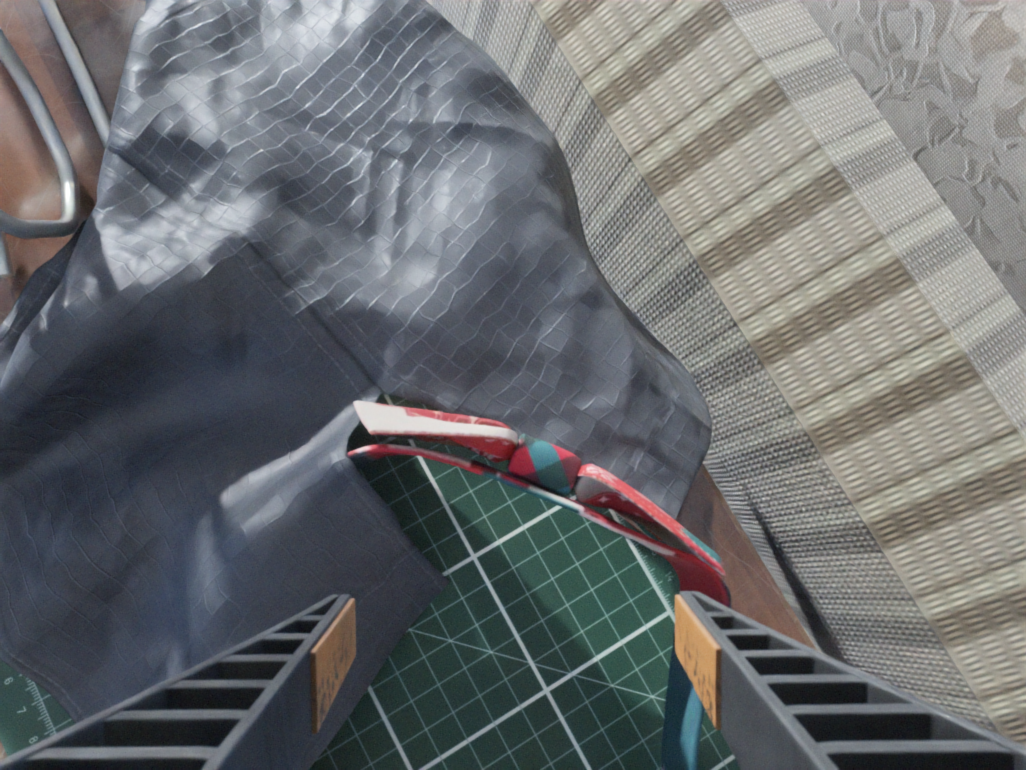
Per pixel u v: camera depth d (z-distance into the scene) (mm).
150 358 211
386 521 195
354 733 211
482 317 236
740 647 116
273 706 95
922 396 262
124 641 205
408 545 205
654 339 294
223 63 245
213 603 182
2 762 79
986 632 261
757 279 283
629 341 245
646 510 165
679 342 328
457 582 223
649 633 224
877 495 272
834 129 273
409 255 240
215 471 209
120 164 225
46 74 250
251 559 181
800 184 273
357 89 256
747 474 327
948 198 322
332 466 184
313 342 224
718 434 333
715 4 280
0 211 186
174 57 238
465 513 227
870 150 275
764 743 93
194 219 224
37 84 249
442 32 264
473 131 255
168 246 209
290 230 228
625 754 216
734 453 329
